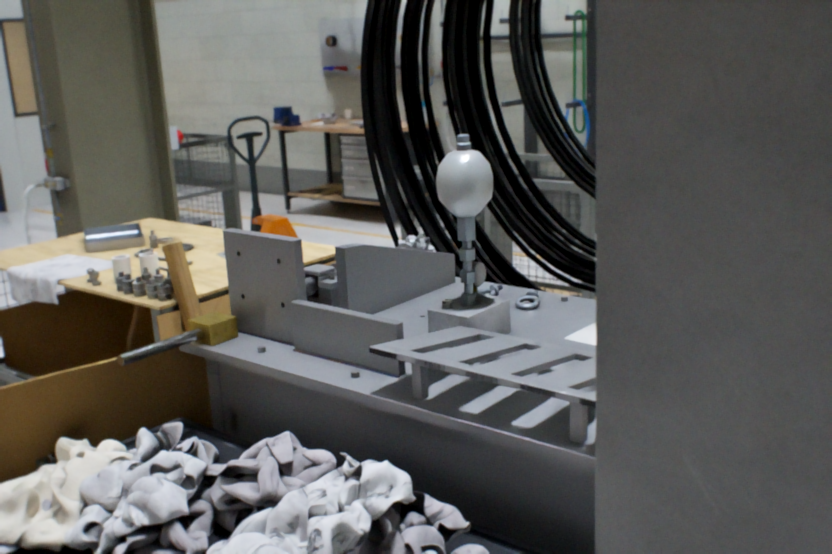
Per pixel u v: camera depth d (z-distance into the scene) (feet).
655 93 2.481
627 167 2.596
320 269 6.679
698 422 2.602
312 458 4.964
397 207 9.581
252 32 33.091
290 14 31.684
